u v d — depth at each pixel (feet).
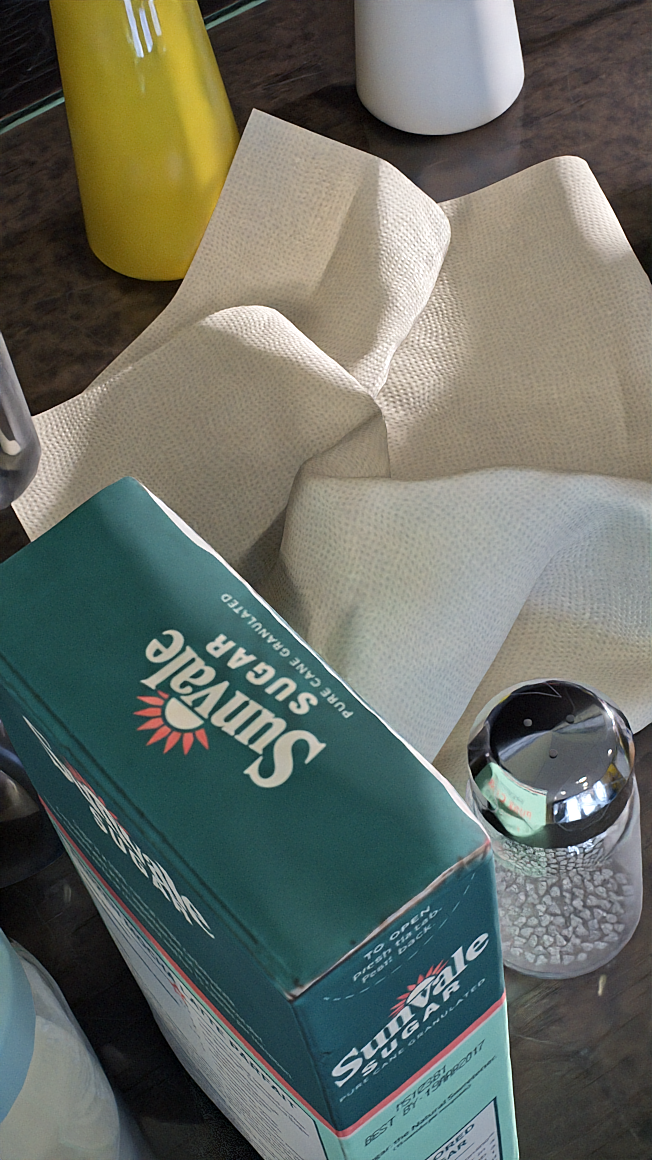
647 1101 1.420
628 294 1.773
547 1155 1.405
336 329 1.793
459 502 1.440
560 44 2.077
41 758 1.067
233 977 0.980
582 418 1.748
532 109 2.022
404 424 1.766
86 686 0.967
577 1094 1.429
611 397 1.753
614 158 1.969
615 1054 1.443
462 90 1.933
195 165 1.804
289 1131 1.157
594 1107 1.422
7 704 1.049
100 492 1.035
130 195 1.816
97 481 1.718
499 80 1.950
